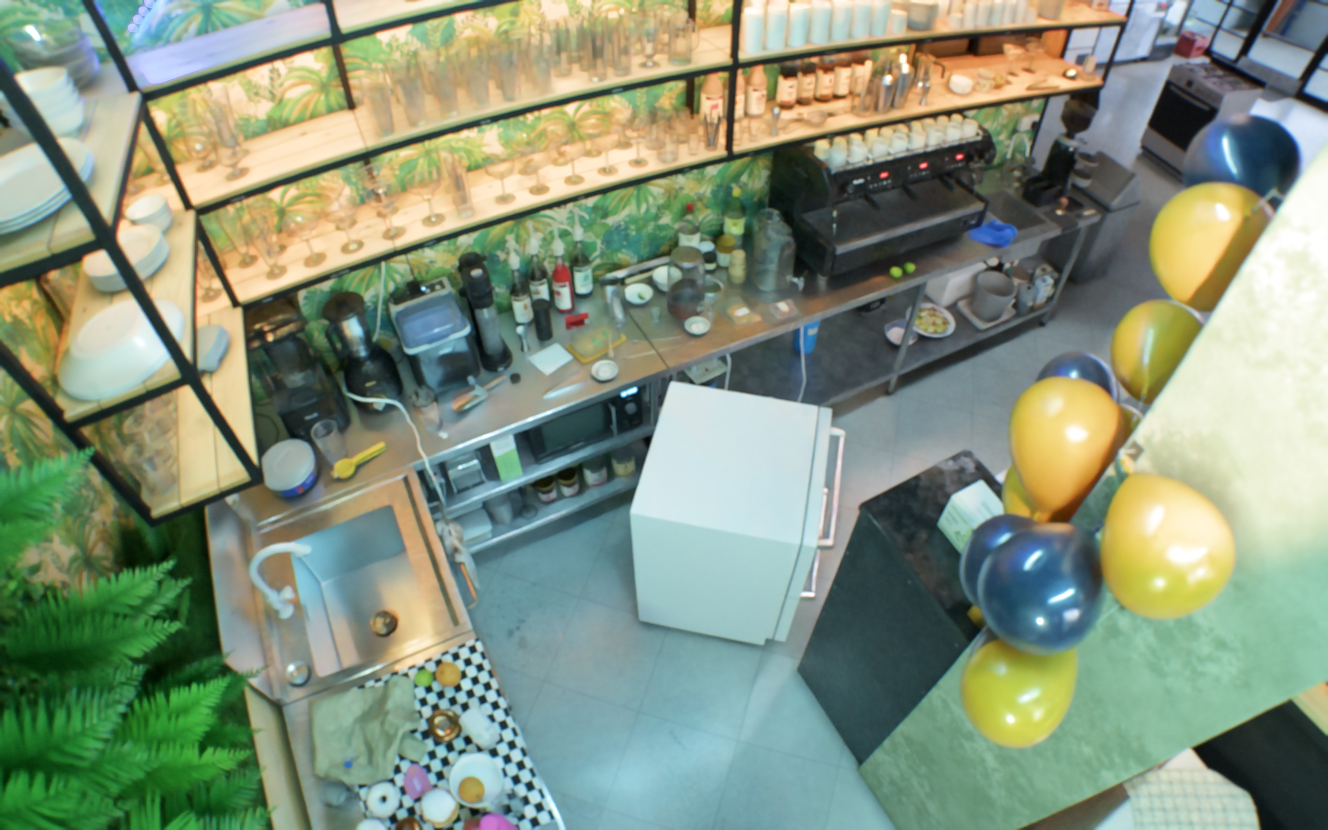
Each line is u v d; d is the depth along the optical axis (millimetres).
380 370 2454
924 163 2856
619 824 2400
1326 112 7089
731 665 2817
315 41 1577
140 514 1442
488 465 2825
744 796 2472
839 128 2644
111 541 1818
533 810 1681
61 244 990
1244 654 895
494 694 1885
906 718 2016
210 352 1728
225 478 1535
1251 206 774
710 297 2976
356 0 1740
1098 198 4047
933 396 3783
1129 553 843
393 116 1965
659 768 2542
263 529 2210
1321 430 710
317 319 2506
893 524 1838
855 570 2046
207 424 1643
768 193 3171
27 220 992
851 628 2204
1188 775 1662
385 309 2633
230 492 1545
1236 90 4912
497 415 2548
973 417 3687
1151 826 1583
